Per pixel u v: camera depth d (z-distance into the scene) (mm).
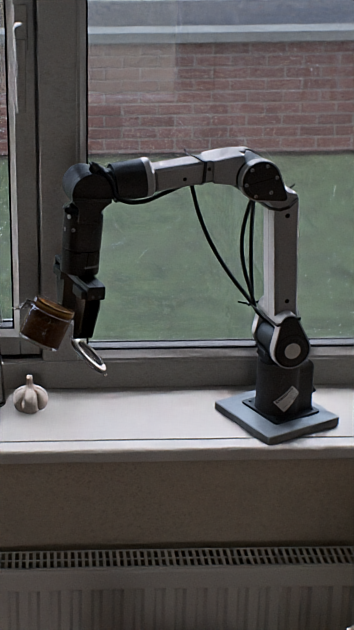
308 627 1770
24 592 1735
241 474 1753
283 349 1696
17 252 1831
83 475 1748
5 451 1695
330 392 1876
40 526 1778
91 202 1556
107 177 1553
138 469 1746
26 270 1841
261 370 1745
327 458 1708
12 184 1798
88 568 1726
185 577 1731
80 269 1595
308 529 1791
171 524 1782
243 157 1594
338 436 1732
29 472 1744
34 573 1724
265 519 1783
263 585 1739
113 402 1845
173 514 1776
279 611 1762
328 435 1734
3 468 1740
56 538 1787
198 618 1766
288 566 1731
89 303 1614
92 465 1742
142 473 1749
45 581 1728
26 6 1684
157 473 1750
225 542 1796
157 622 1767
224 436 1732
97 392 1881
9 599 1744
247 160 1606
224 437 1729
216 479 1756
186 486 1759
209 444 1708
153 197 1609
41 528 1780
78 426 1766
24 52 1672
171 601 1747
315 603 1753
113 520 1777
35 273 1843
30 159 1775
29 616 1753
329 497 1771
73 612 1757
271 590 1743
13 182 1795
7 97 1754
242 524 1785
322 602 1760
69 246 1590
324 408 1784
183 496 1765
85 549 1795
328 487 1765
